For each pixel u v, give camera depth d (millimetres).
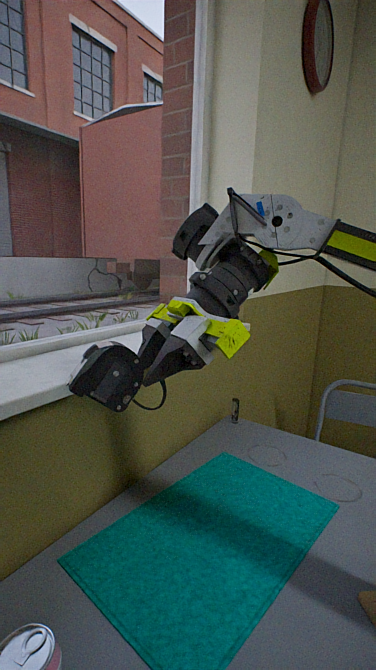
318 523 669
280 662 439
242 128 1055
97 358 362
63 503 643
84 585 529
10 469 543
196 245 419
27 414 553
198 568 564
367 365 1934
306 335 1849
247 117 1041
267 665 436
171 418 897
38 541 609
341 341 1990
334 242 364
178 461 864
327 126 1596
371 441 1989
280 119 1165
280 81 1121
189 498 727
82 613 492
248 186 1075
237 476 806
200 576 550
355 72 1740
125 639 459
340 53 1589
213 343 346
